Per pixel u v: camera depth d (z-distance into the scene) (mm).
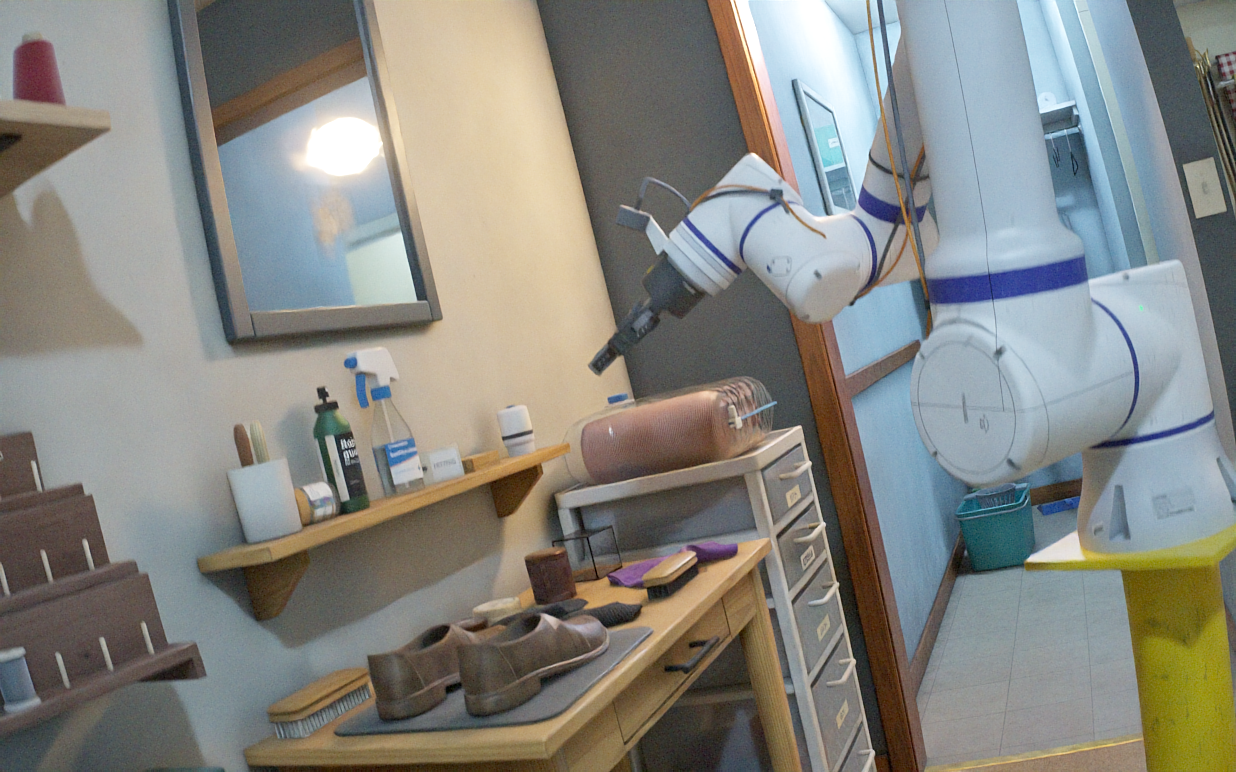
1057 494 4817
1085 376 920
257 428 1222
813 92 3343
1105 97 3691
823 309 1244
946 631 3360
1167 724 1046
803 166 3001
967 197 926
